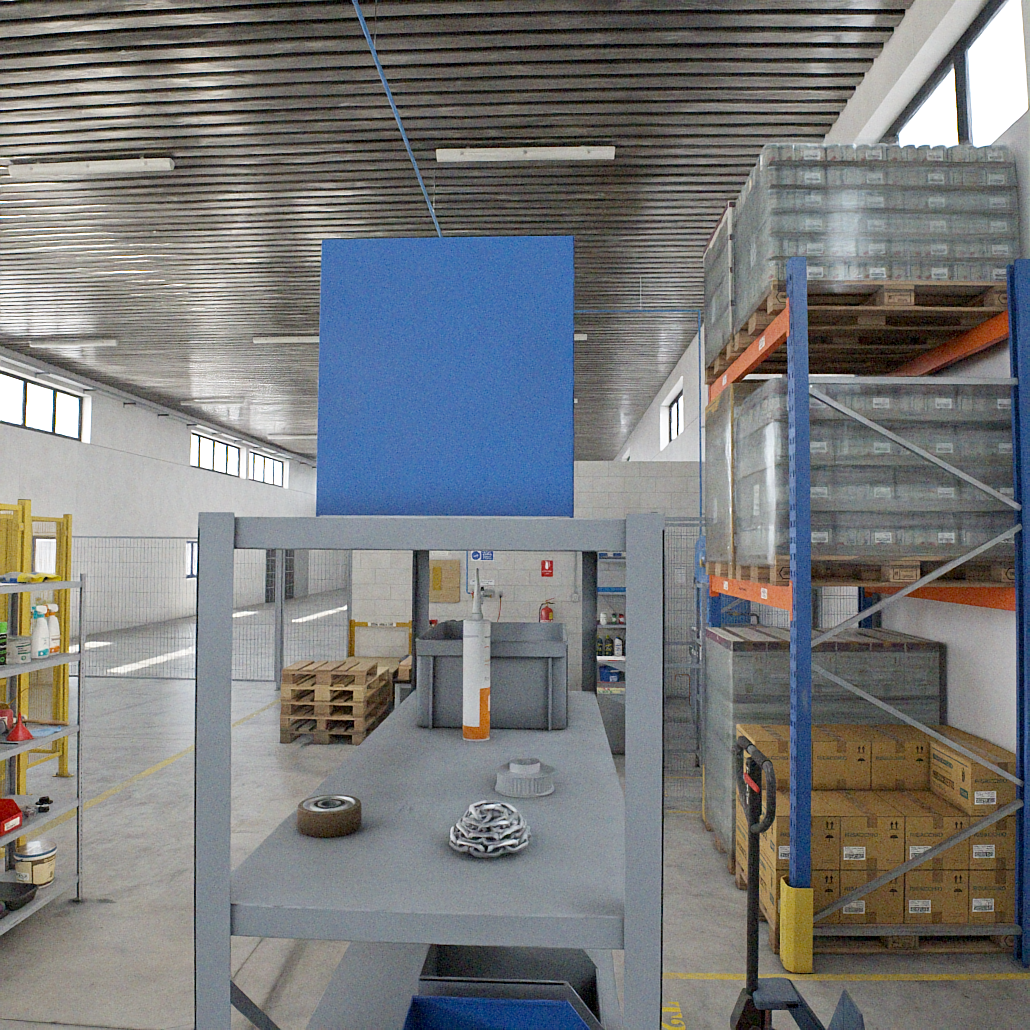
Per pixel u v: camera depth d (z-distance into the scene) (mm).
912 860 3439
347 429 869
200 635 754
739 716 4494
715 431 5018
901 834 3546
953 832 3535
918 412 3680
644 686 733
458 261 872
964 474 3487
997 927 3403
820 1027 2368
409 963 1237
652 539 739
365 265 876
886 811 3615
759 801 2441
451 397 865
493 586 10070
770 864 3650
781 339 3790
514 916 734
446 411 865
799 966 3371
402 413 867
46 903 3723
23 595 4268
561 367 861
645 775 730
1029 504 3439
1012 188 3671
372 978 1191
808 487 3487
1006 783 3533
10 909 3557
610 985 1176
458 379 866
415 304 872
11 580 3764
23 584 3644
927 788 3935
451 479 862
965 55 4635
